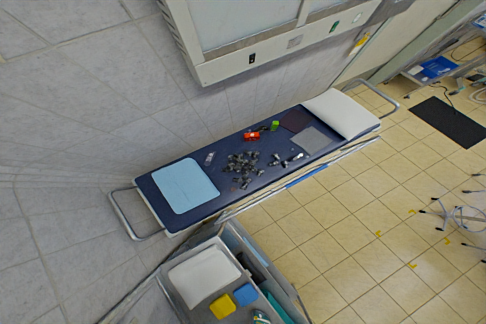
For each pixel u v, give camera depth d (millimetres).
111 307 487
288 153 951
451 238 1496
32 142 464
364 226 1537
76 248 526
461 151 1780
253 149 963
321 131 996
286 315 874
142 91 481
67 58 324
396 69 1782
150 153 878
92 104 443
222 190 882
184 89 554
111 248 623
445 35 1476
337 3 457
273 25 424
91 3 270
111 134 592
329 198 1626
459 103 1989
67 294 430
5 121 378
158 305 610
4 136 410
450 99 2010
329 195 1636
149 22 332
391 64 1755
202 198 788
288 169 920
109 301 494
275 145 971
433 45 1607
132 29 330
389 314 1317
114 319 472
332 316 1317
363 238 1503
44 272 425
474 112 1944
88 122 492
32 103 369
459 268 1417
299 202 1616
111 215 737
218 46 404
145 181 904
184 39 340
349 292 1368
